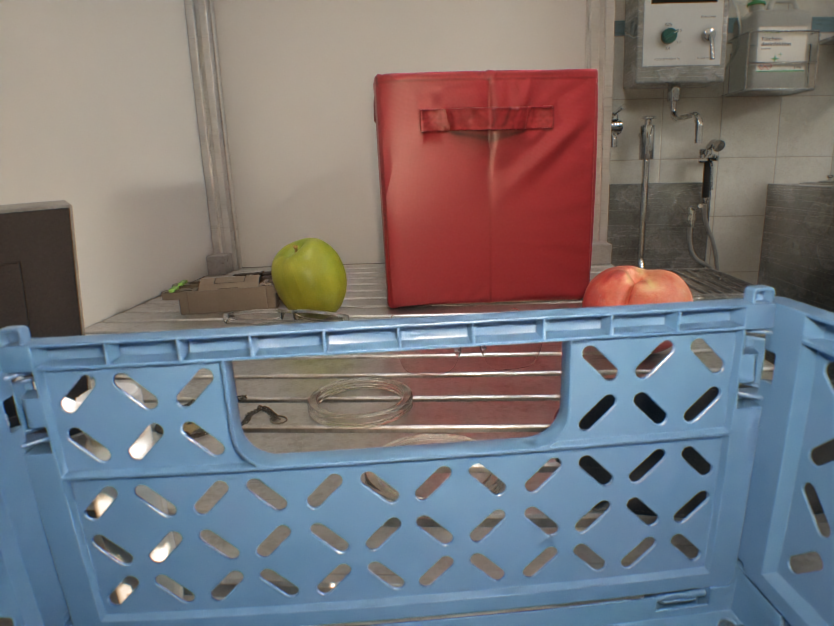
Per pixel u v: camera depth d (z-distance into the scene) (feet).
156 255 2.752
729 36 5.594
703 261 6.076
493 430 1.217
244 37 3.184
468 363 1.615
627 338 0.550
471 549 0.603
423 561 0.603
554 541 0.608
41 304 1.064
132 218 2.544
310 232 3.467
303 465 0.549
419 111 2.060
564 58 3.091
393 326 0.518
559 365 1.566
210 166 3.275
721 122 5.828
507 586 0.620
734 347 0.560
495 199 2.178
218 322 2.199
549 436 0.572
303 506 0.575
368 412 1.310
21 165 1.861
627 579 0.622
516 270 2.263
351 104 3.244
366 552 0.595
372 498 0.578
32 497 0.536
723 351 0.561
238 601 0.601
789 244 5.580
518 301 2.315
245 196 3.436
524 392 1.388
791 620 0.530
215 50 3.169
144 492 0.645
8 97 1.796
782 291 5.733
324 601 0.609
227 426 0.545
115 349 0.522
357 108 3.248
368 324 0.524
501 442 0.578
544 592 0.612
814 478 0.520
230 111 3.303
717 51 5.230
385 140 2.086
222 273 3.307
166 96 2.854
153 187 2.729
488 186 2.164
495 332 0.552
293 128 3.305
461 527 0.595
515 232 2.218
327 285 2.070
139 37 2.594
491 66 3.132
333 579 0.765
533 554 0.611
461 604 0.608
